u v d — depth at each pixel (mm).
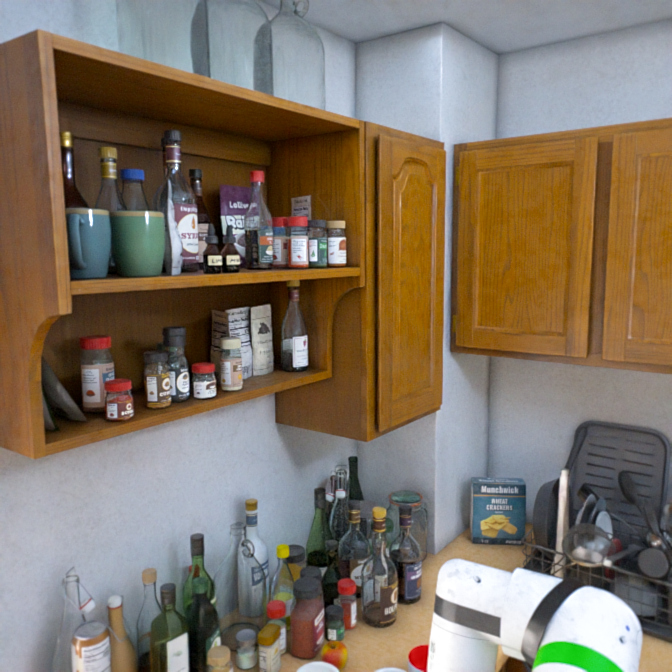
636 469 1889
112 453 1320
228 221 1443
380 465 2006
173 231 1114
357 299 1509
